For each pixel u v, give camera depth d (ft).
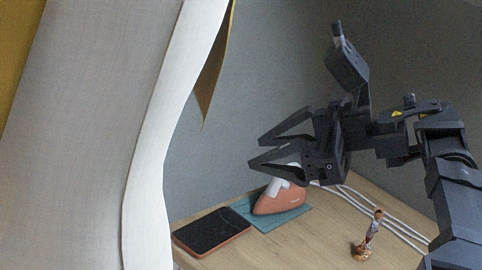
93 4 1.102
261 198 3.830
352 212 4.193
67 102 1.247
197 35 1.269
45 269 1.500
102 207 1.482
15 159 1.391
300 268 3.484
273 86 4.163
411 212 4.413
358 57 2.106
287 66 4.169
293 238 3.730
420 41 4.262
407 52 4.343
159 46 1.193
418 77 4.325
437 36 4.174
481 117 4.081
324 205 4.177
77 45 1.147
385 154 2.091
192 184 4.019
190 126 3.673
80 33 1.130
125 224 1.538
